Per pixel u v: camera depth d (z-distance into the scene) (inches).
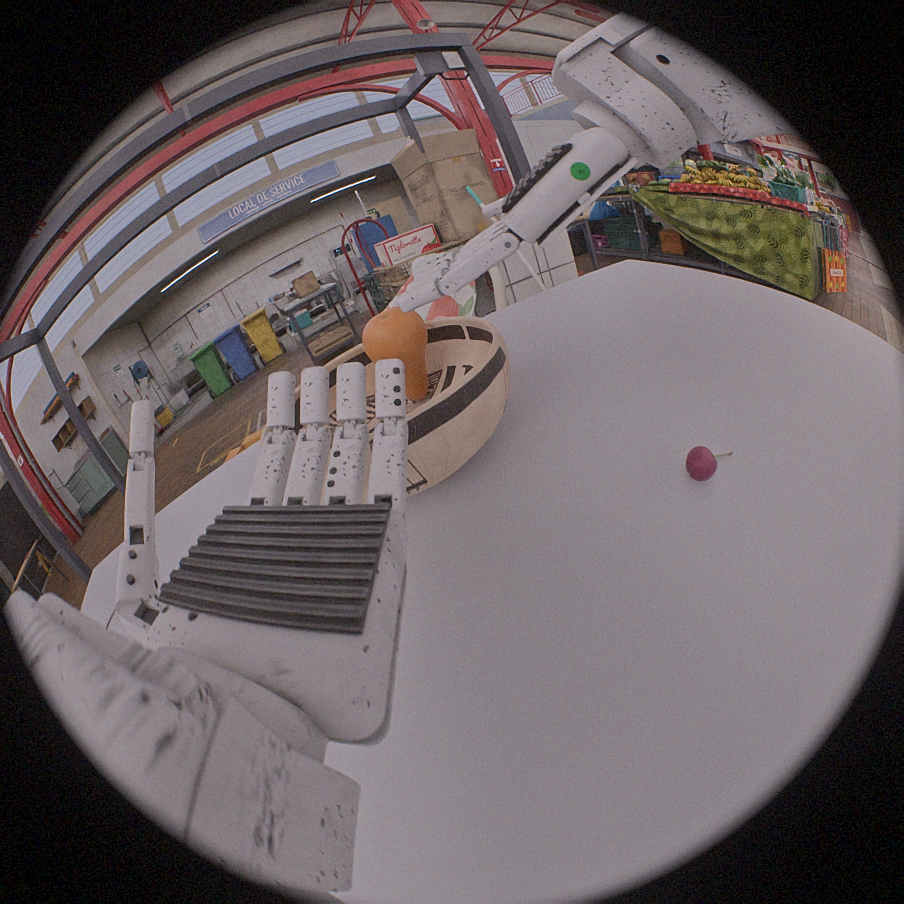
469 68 39.59
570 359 16.66
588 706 5.69
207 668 2.05
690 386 12.06
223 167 57.55
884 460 4.80
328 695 2.46
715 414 10.45
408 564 10.47
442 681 7.26
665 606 6.70
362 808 4.82
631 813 3.28
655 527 8.41
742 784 2.39
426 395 16.69
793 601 4.88
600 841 2.97
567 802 4.07
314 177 162.30
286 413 6.71
